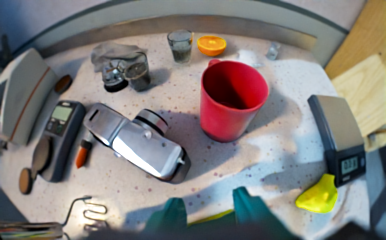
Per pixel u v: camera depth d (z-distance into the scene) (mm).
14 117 147
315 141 211
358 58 253
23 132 175
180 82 278
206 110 161
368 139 534
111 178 179
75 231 121
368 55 209
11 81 131
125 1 295
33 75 201
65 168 176
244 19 338
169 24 365
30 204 118
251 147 210
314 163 189
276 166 192
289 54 353
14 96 145
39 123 221
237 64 172
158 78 285
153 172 113
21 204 107
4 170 129
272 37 374
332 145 176
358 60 255
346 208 134
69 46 384
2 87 118
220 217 139
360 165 154
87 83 285
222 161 199
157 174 112
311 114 242
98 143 207
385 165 824
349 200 141
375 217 516
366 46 208
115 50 284
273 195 169
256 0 290
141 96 260
